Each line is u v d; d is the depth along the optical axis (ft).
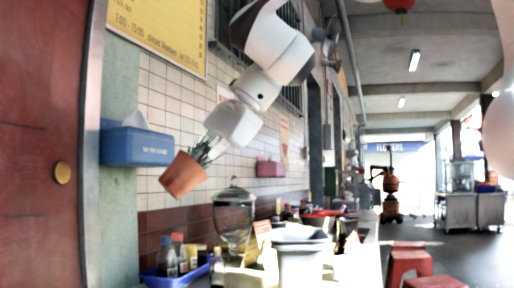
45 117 2.202
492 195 18.861
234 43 2.342
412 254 8.131
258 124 2.443
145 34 3.515
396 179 26.032
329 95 18.144
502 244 14.987
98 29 2.642
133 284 3.244
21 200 2.012
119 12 3.108
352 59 20.494
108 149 2.743
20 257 1.939
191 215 4.395
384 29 17.107
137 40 3.356
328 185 15.583
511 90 1.104
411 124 54.240
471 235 18.602
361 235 4.008
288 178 9.215
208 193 4.863
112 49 3.062
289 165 9.356
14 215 1.949
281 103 8.760
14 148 1.974
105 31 2.962
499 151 1.113
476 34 16.371
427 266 7.642
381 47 22.054
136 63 3.408
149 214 3.566
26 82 2.037
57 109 2.329
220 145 2.534
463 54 22.129
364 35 17.921
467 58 22.839
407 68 26.179
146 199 3.529
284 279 2.615
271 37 2.257
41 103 2.166
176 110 4.129
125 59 3.244
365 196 23.335
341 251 3.514
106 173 2.985
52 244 2.234
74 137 2.488
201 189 4.672
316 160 15.097
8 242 1.862
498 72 23.234
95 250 2.574
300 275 2.612
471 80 28.277
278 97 8.160
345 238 3.547
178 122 4.167
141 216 3.437
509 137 1.061
